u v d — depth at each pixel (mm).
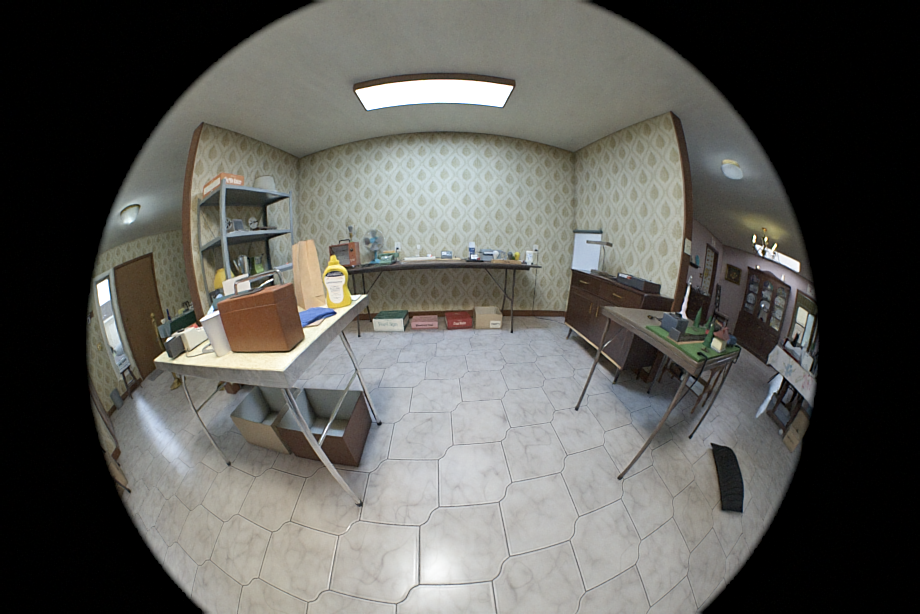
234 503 479
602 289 1485
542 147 1829
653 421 994
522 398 1366
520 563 480
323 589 315
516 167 1981
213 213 770
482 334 2306
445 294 2685
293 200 1846
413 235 2335
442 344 2095
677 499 469
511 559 501
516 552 525
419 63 593
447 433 1117
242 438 860
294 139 1194
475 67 649
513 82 759
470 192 2132
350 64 458
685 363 449
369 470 875
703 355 400
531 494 758
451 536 608
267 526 467
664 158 681
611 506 605
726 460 400
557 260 2532
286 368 351
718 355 409
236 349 386
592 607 222
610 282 1363
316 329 527
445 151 1875
